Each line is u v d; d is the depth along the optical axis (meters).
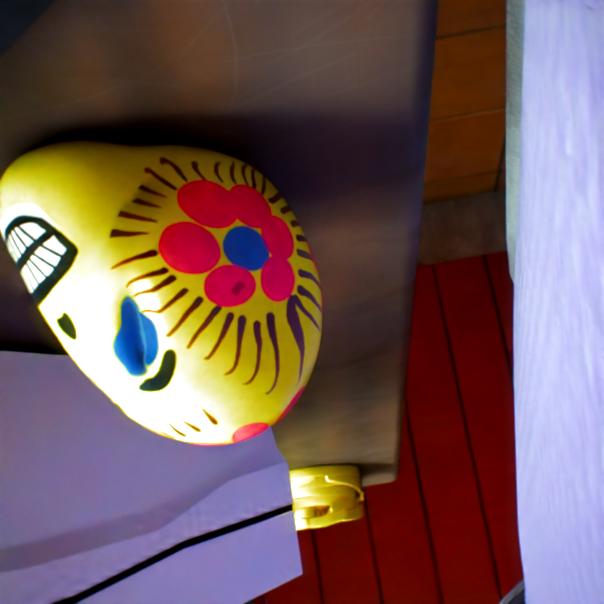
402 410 0.447
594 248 0.067
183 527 0.289
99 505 0.279
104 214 0.167
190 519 0.291
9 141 0.177
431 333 1.888
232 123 0.183
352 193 0.219
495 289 1.903
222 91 0.172
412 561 1.747
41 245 0.170
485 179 1.921
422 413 1.837
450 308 1.902
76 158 0.170
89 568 0.266
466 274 1.922
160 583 0.277
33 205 0.170
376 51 0.167
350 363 0.353
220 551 0.293
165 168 0.174
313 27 0.158
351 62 0.169
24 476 0.268
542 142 0.111
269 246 0.176
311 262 0.189
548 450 0.127
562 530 0.123
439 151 1.780
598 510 0.083
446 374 1.857
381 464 0.571
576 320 0.080
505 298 1.895
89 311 0.169
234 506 0.302
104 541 0.273
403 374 0.382
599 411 0.073
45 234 0.169
